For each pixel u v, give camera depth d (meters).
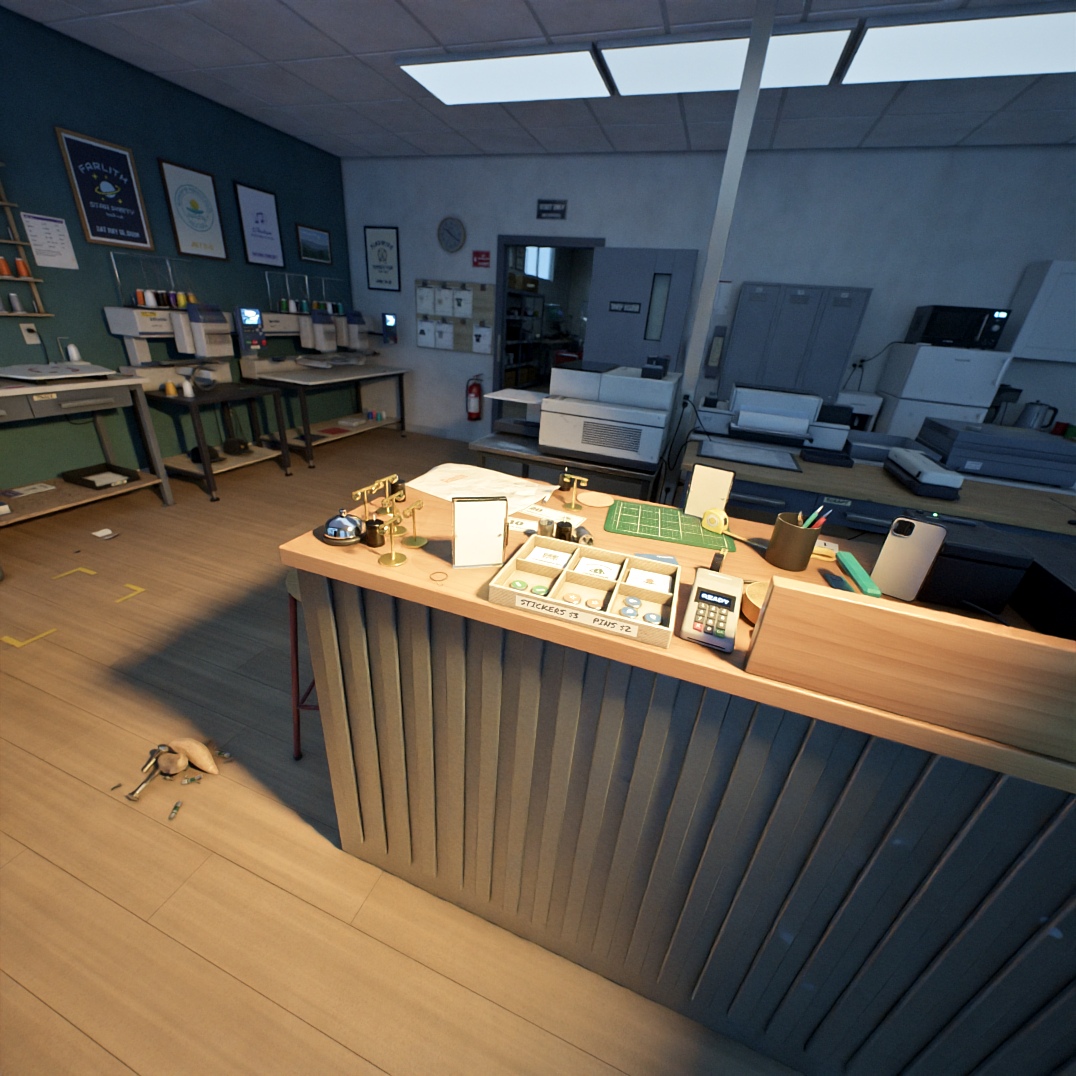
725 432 2.691
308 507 3.510
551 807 0.949
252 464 4.279
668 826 0.857
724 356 4.316
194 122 3.533
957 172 3.377
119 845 1.320
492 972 1.129
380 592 0.885
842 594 0.601
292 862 1.314
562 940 1.139
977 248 3.488
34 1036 0.978
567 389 2.505
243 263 4.107
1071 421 3.670
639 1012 1.084
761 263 3.963
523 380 9.560
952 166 3.374
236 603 2.375
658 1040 1.044
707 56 2.417
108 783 1.479
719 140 3.567
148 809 1.416
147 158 3.308
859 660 0.613
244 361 4.116
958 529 0.904
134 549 2.774
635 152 3.972
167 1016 1.020
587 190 4.194
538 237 4.463
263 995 1.062
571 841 0.986
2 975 1.059
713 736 0.748
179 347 3.332
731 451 2.370
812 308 3.595
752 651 0.660
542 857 1.022
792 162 3.658
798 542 0.948
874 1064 0.908
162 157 3.390
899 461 2.160
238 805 1.447
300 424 5.057
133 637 2.091
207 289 3.870
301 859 1.323
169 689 1.840
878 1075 0.934
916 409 3.454
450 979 1.112
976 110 2.800
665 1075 0.996
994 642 0.550
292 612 1.402
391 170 4.702
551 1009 1.077
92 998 1.036
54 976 1.064
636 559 0.905
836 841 0.743
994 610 0.864
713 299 2.323
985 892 0.701
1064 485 2.224
